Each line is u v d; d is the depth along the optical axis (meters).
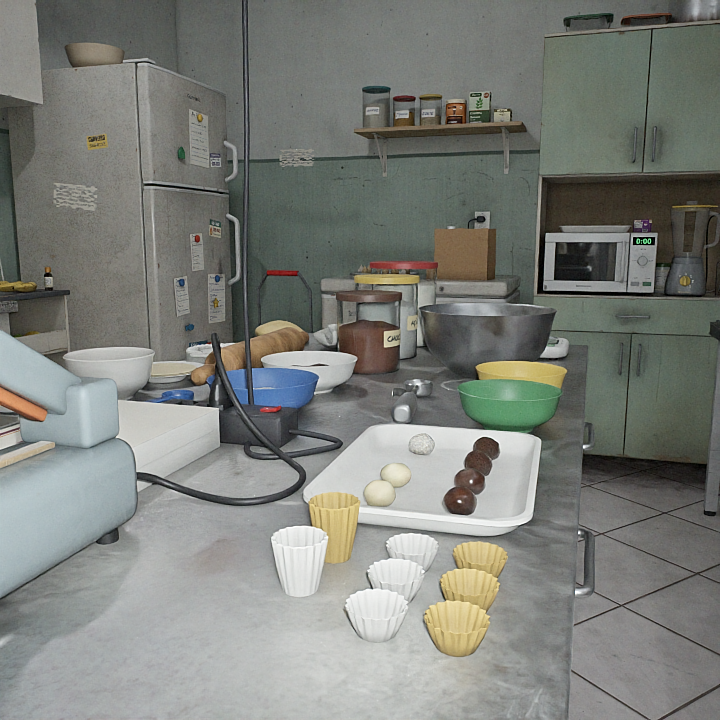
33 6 2.532
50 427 0.503
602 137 3.011
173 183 2.766
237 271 3.216
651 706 1.686
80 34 3.227
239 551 0.508
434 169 3.647
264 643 0.392
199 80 3.954
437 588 0.454
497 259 3.626
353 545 0.518
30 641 0.394
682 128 2.915
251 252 4.030
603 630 2.012
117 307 2.787
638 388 3.133
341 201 3.823
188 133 2.845
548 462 0.710
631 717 1.647
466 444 0.749
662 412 3.119
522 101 3.467
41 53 3.010
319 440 0.786
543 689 0.353
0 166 2.836
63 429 0.500
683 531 2.693
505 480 0.651
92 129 2.690
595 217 3.440
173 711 0.336
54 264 2.843
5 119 2.847
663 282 3.278
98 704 0.341
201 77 3.948
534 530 0.545
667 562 2.435
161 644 0.391
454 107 3.383
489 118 3.381
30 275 2.887
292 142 3.851
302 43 3.746
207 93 2.966
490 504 0.592
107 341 2.827
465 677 0.362
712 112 2.874
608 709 1.675
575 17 3.017
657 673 1.813
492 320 1.062
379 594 0.417
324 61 3.727
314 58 3.740
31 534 0.433
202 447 0.726
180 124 2.788
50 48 3.057
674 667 1.839
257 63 3.838
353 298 1.143
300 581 0.439
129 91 2.618
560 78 3.022
